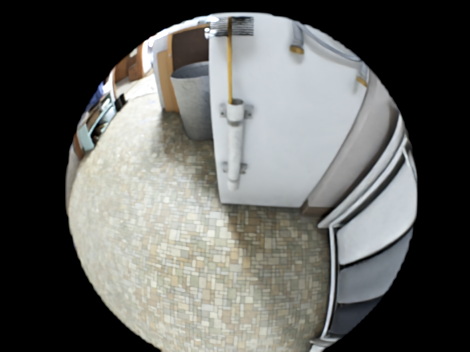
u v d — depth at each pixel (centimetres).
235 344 53.2
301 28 15.2
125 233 78.5
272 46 25.6
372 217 47.2
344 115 39.5
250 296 68.7
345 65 23.9
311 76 31.4
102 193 89.4
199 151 109.3
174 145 111.6
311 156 57.4
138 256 73.2
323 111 40.3
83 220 75.7
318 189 71.6
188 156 106.9
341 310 48.2
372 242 44.1
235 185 63.6
